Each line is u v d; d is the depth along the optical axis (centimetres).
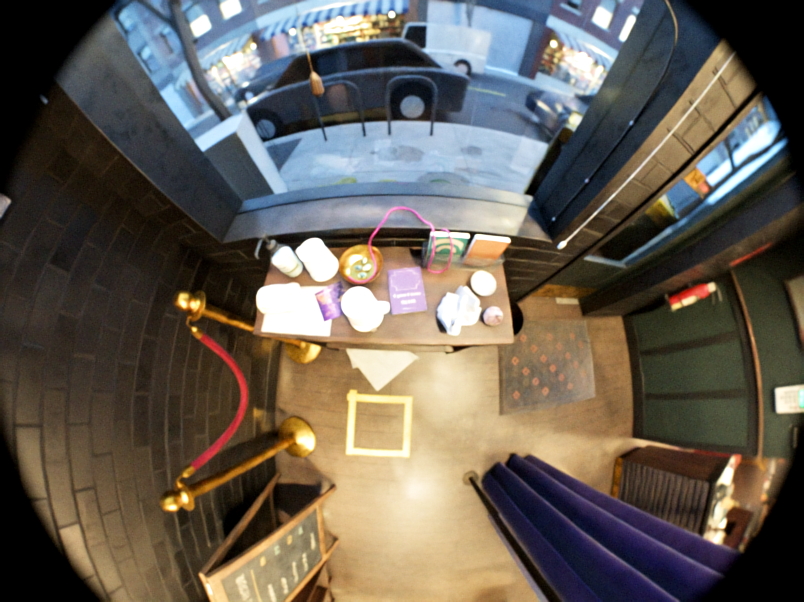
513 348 128.7
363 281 57.4
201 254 60.6
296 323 54.2
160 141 20.4
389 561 77.4
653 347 94.9
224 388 74.6
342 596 60.1
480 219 54.1
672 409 64.8
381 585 67.3
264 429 100.9
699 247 34.9
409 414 116.8
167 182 27.5
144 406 31.7
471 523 88.1
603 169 27.2
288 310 50.2
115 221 21.7
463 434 111.6
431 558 78.0
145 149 17.3
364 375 125.2
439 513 92.5
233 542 33.7
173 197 30.9
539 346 128.5
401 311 54.2
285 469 101.7
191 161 32.8
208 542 31.2
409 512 93.4
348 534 85.9
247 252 63.6
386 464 105.8
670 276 55.4
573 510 41.0
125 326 29.0
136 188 22.3
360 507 94.5
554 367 122.8
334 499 96.0
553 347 127.7
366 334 53.5
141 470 21.9
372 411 117.6
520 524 50.8
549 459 100.5
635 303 100.7
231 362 63.6
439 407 118.0
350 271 59.4
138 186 22.2
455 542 82.8
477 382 122.5
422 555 79.4
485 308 55.5
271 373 116.7
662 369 82.7
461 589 63.2
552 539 36.5
